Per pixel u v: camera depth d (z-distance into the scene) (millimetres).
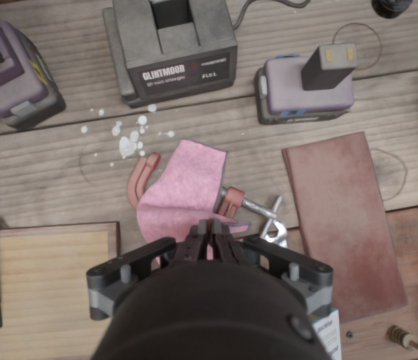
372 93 369
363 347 335
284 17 377
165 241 165
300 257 140
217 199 329
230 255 133
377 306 329
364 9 381
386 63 374
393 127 365
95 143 353
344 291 330
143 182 331
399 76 372
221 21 293
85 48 366
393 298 331
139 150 353
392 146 362
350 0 382
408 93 370
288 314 66
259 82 321
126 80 311
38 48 364
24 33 366
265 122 343
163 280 77
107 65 364
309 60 282
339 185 345
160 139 355
